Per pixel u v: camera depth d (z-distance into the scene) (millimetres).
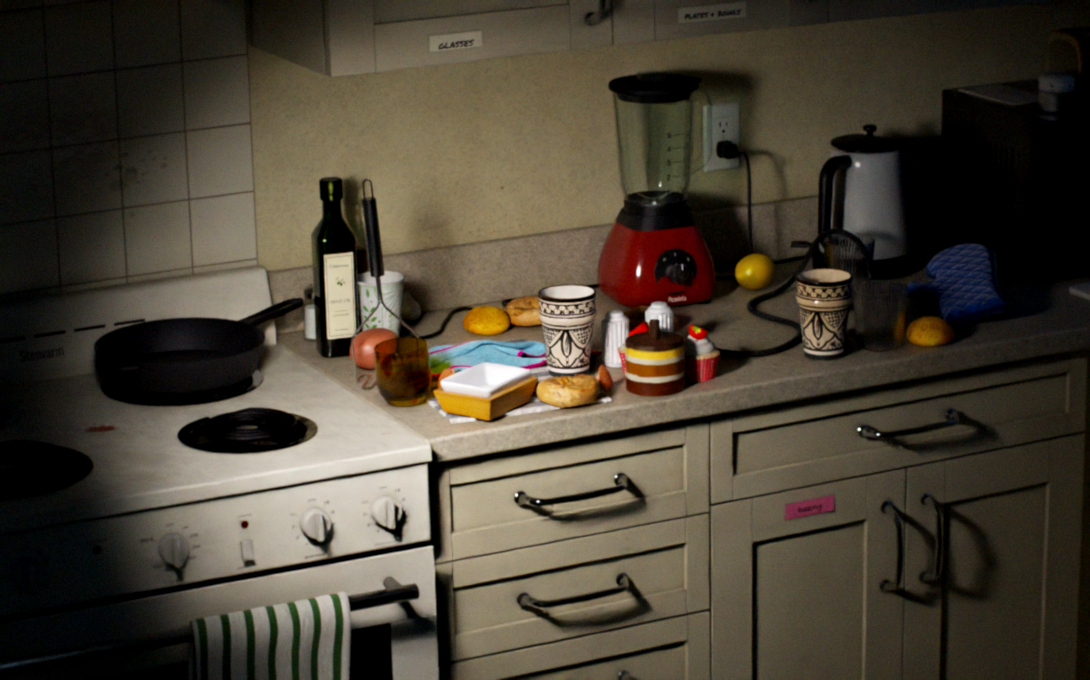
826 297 4212
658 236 4528
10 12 4161
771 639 4305
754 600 4273
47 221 4265
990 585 4472
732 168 4785
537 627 4104
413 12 4111
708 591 4222
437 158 4540
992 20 4955
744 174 4801
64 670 3732
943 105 4879
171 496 3747
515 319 4453
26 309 4241
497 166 4591
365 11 4068
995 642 4505
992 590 4477
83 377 4260
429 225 4562
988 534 4446
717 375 4191
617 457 4106
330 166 4461
